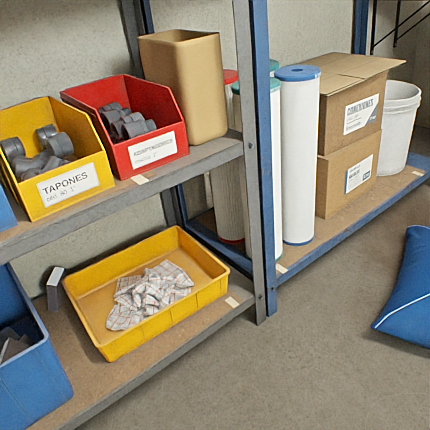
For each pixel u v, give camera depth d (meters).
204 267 1.109
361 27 1.546
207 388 0.941
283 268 1.093
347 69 1.198
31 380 0.725
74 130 0.716
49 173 0.592
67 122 0.730
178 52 0.683
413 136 2.005
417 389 0.874
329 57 1.353
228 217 1.160
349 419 0.837
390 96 1.511
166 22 1.059
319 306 1.120
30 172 0.664
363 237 1.360
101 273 1.093
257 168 0.834
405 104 1.304
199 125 0.763
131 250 1.125
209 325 0.952
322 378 0.930
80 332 0.974
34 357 0.709
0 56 0.840
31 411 0.755
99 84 0.825
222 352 1.023
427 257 1.070
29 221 0.604
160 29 1.056
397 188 1.380
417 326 0.925
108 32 0.972
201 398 0.920
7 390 0.693
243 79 0.717
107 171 0.654
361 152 1.257
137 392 0.950
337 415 0.848
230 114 0.986
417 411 0.832
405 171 1.475
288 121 0.962
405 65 1.930
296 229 1.136
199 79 0.723
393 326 0.945
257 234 0.924
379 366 0.938
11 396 0.705
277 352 1.006
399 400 0.858
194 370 0.987
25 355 0.694
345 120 1.152
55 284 0.992
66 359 0.907
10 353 0.818
